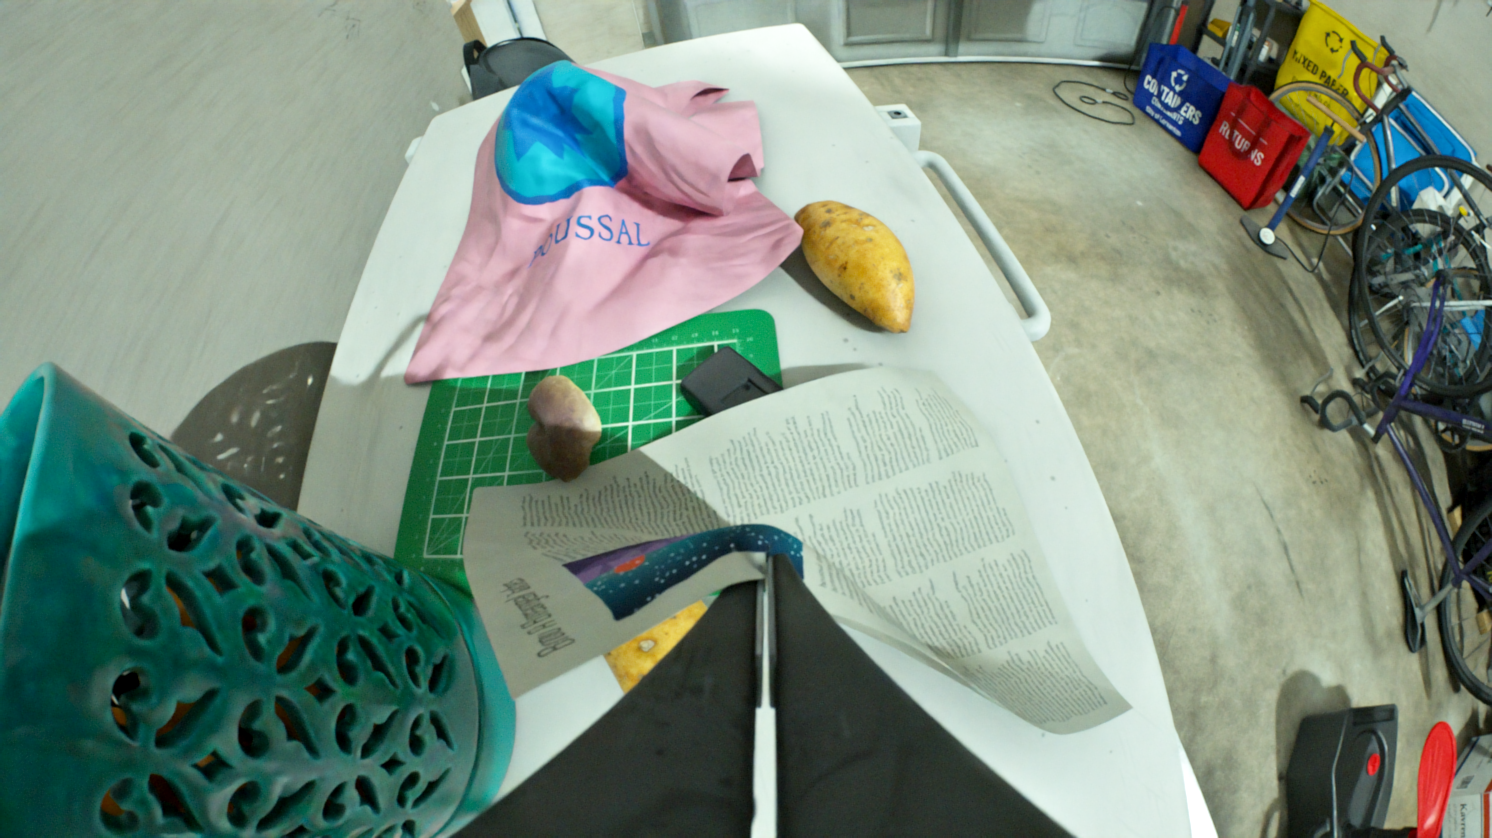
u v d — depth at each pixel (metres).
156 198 0.265
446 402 0.337
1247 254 1.313
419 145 0.567
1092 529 0.235
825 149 0.414
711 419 0.279
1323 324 1.119
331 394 0.369
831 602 0.128
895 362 0.302
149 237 0.263
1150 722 0.182
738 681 0.075
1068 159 1.640
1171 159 1.602
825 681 0.072
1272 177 1.223
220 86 0.318
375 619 0.163
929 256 0.338
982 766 0.052
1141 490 1.038
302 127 0.456
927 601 0.232
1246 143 1.253
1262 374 1.097
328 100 0.500
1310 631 0.747
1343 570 0.775
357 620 0.152
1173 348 1.196
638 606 0.103
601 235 0.346
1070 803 0.175
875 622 0.129
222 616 0.095
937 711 0.211
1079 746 0.187
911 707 0.064
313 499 0.322
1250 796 0.623
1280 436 0.999
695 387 0.291
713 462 0.275
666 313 0.333
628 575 0.117
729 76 0.508
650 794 0.052
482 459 0.310
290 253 0.447
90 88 0.171
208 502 0.111
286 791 0.098
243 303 0.378
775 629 0.091
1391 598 0.673
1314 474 0.920
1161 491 1.024
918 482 0.256
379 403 0.353
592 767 0.056
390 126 0.654
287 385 0.432
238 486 0.138
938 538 0.248
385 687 0.150
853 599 0.133
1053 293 1.347
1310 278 1.216
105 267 0.221
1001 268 0.355
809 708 0.067
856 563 0.249
